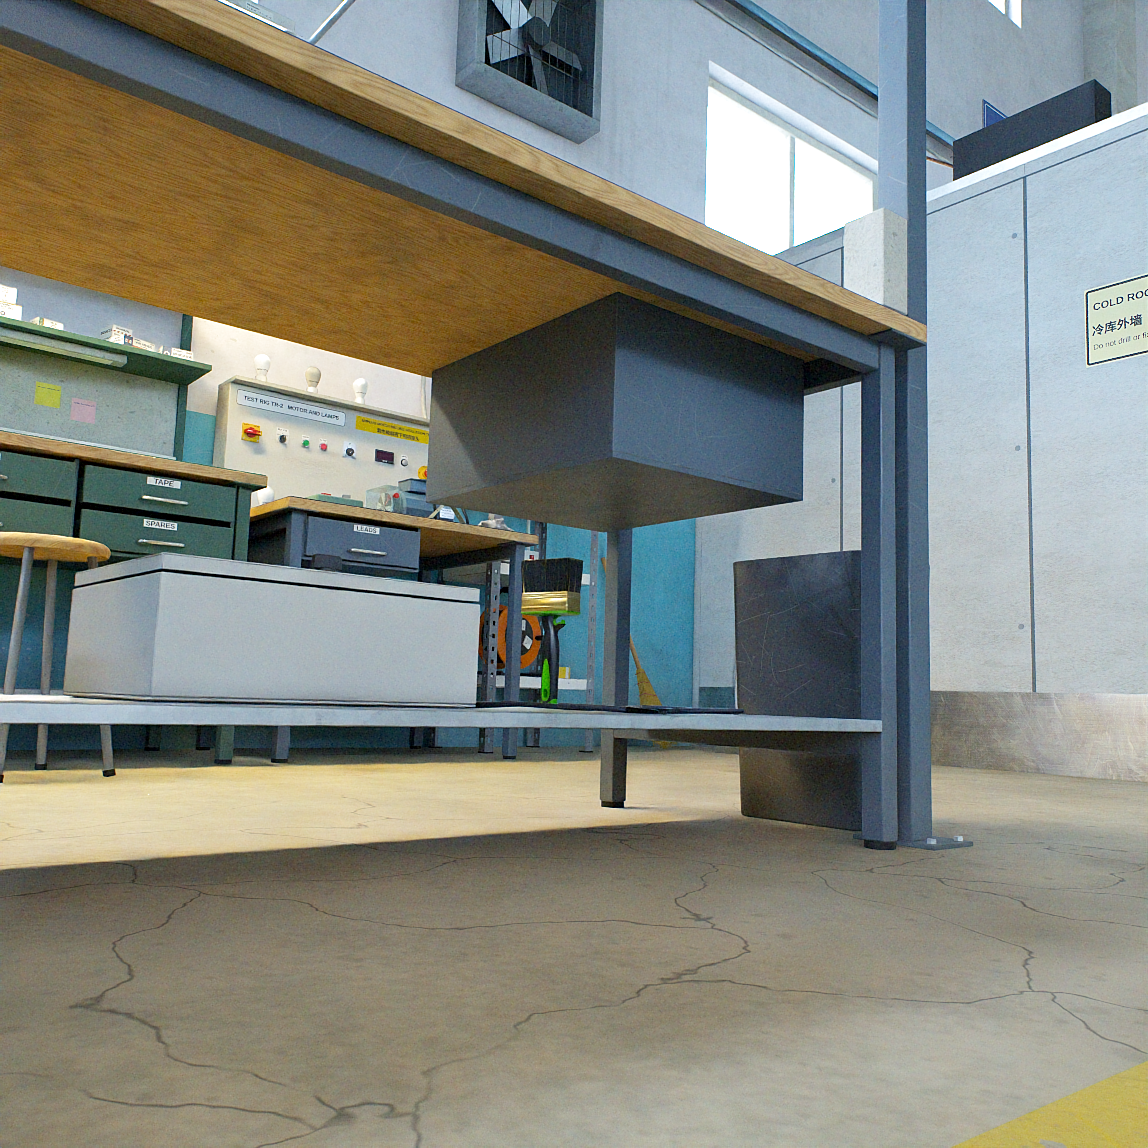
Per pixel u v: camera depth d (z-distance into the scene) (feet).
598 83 16.133
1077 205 12.937
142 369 11.438
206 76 3.248
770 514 16.277
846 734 5.419
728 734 6.053
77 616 4.052
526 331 5.539
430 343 5.797
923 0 6.049
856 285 5.725
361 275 4.889
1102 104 14.741
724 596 16.861
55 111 3.594
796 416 5.786
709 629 17.046
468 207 3.855
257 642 3.610
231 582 3.563
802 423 5.816
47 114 3.615
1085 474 12.507
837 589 6.140
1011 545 13.137
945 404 14.072
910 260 5.769
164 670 3.393
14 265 4.926
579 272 4.770
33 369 10.981
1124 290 12.379
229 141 3.742
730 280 4.779
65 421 11.141
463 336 5.666
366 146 3.595
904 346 5.569
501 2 15.429
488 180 3.924
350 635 3.853
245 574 3.604
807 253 16.238
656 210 4.285
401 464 13.359
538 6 15.879
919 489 5.662
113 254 4.756
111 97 3.495
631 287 4.923
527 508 6.274
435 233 4.419
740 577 6.690
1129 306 12.314
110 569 3.822
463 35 14.958
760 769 6.459
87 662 3.896
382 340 5.775
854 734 5.380
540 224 4.072
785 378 5.748
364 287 5.032
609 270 4.344
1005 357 13.466
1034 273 13.279
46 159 3.923
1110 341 12.442
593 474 5.270
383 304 5.242
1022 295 13.374
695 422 5.256
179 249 4.675
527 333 5.529
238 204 4.222
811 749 5.582
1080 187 12.932
